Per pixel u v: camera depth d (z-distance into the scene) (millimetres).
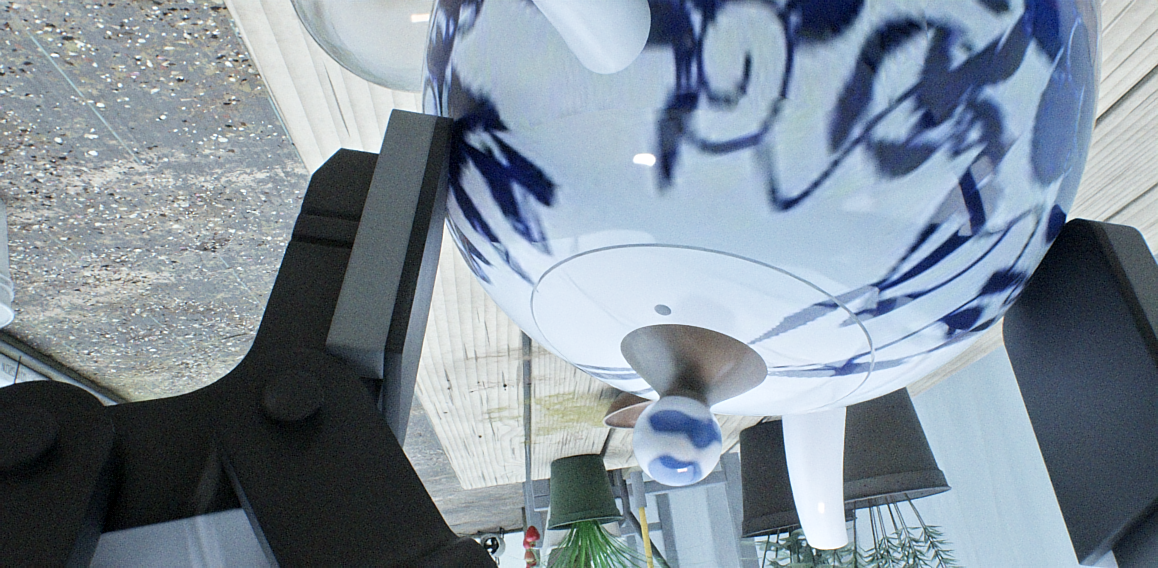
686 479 108
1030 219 105
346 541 71
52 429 71
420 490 75
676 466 107
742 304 104
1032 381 124
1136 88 495
